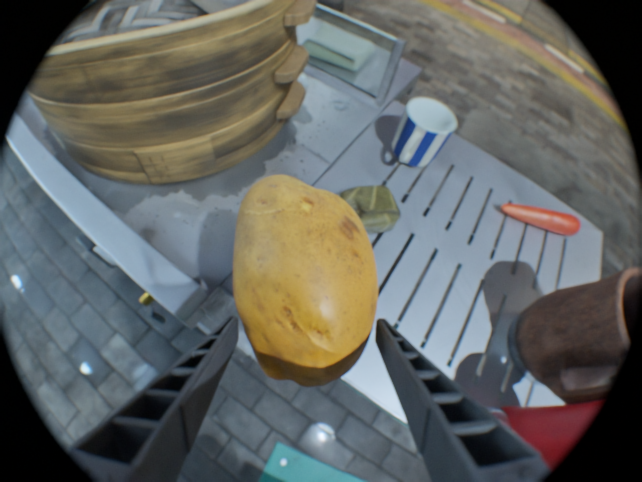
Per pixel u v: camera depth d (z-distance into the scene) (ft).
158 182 1.374
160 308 3.756
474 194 1.634
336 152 1.644
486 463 0.240
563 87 8.456
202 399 0.313
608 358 0.770
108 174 1.326
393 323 1.225
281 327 0.407
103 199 1.319
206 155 1.332
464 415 0.278
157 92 0.976
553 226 1.500
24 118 1.510
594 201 5.926
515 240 1.520
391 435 3.394
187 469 2.951
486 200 5.403
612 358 0.756
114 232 1.133
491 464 0.234
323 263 0.403
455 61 7.826
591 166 6.565
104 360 3.353
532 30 10.693
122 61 0.836
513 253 1.477
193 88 1.030
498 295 1.349
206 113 1.153
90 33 0.891
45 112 1.022
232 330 0.450
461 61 7.903
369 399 1.099
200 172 1.405
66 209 1.149
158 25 0.943
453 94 6.951
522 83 7.917
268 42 1.117
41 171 1.220
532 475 0.167
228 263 1.257
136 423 0.225
